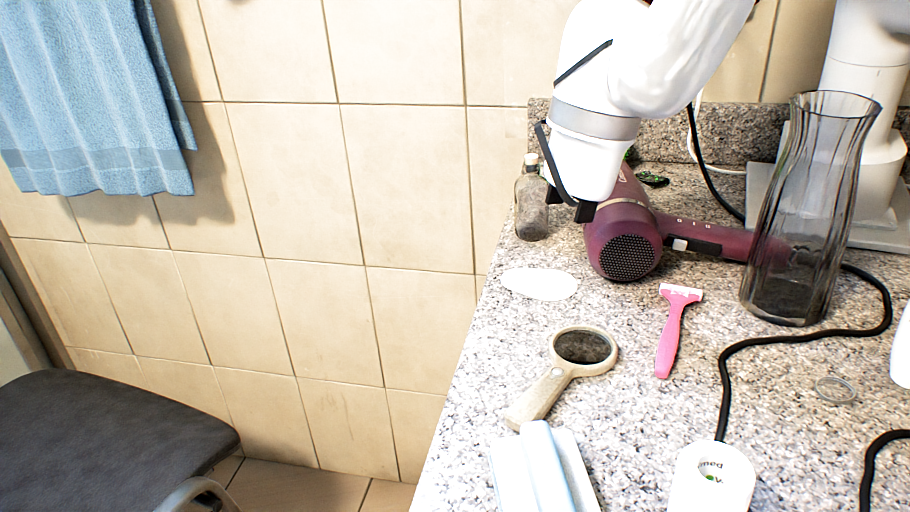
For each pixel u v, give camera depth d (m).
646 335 0.597
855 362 0.548
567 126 0.521
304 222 1.137
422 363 1.257
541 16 0.856
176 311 1.343
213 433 1.022
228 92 1.029
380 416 1.373
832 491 0.443
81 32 0.940
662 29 0.441
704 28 0.442
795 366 0.549
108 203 1.222
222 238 1.202
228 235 1.195
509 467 0.454
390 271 1.151
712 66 0.464
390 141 1.010
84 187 1.088
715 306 0.626
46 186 1.103
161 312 1.356
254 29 0.960
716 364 0.558
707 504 0.365
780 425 0.496
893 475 0.450
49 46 0.940
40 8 0.916
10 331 1.363
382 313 1.210
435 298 1.161
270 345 1.332
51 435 1.036
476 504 0.455
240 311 1.297
